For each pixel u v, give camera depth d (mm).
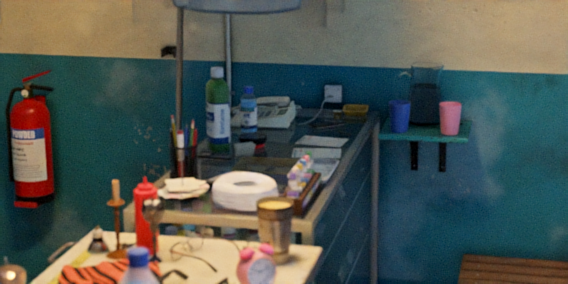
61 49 4136
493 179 3907
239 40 3980
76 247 2714
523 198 3901
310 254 2660
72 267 2565
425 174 3955
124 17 4052
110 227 4275
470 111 3865
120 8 4047
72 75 4152
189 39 4020
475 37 3798
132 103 4129
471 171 3917
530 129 3836
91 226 4291
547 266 3853
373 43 3879
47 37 4136
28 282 4411
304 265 2590
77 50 4123
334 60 3924
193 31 4009
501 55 3795
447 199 3961
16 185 4140
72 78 4155
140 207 2629
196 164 3130
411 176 3968
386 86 3907
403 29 3844
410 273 4059
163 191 2933
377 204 3973
